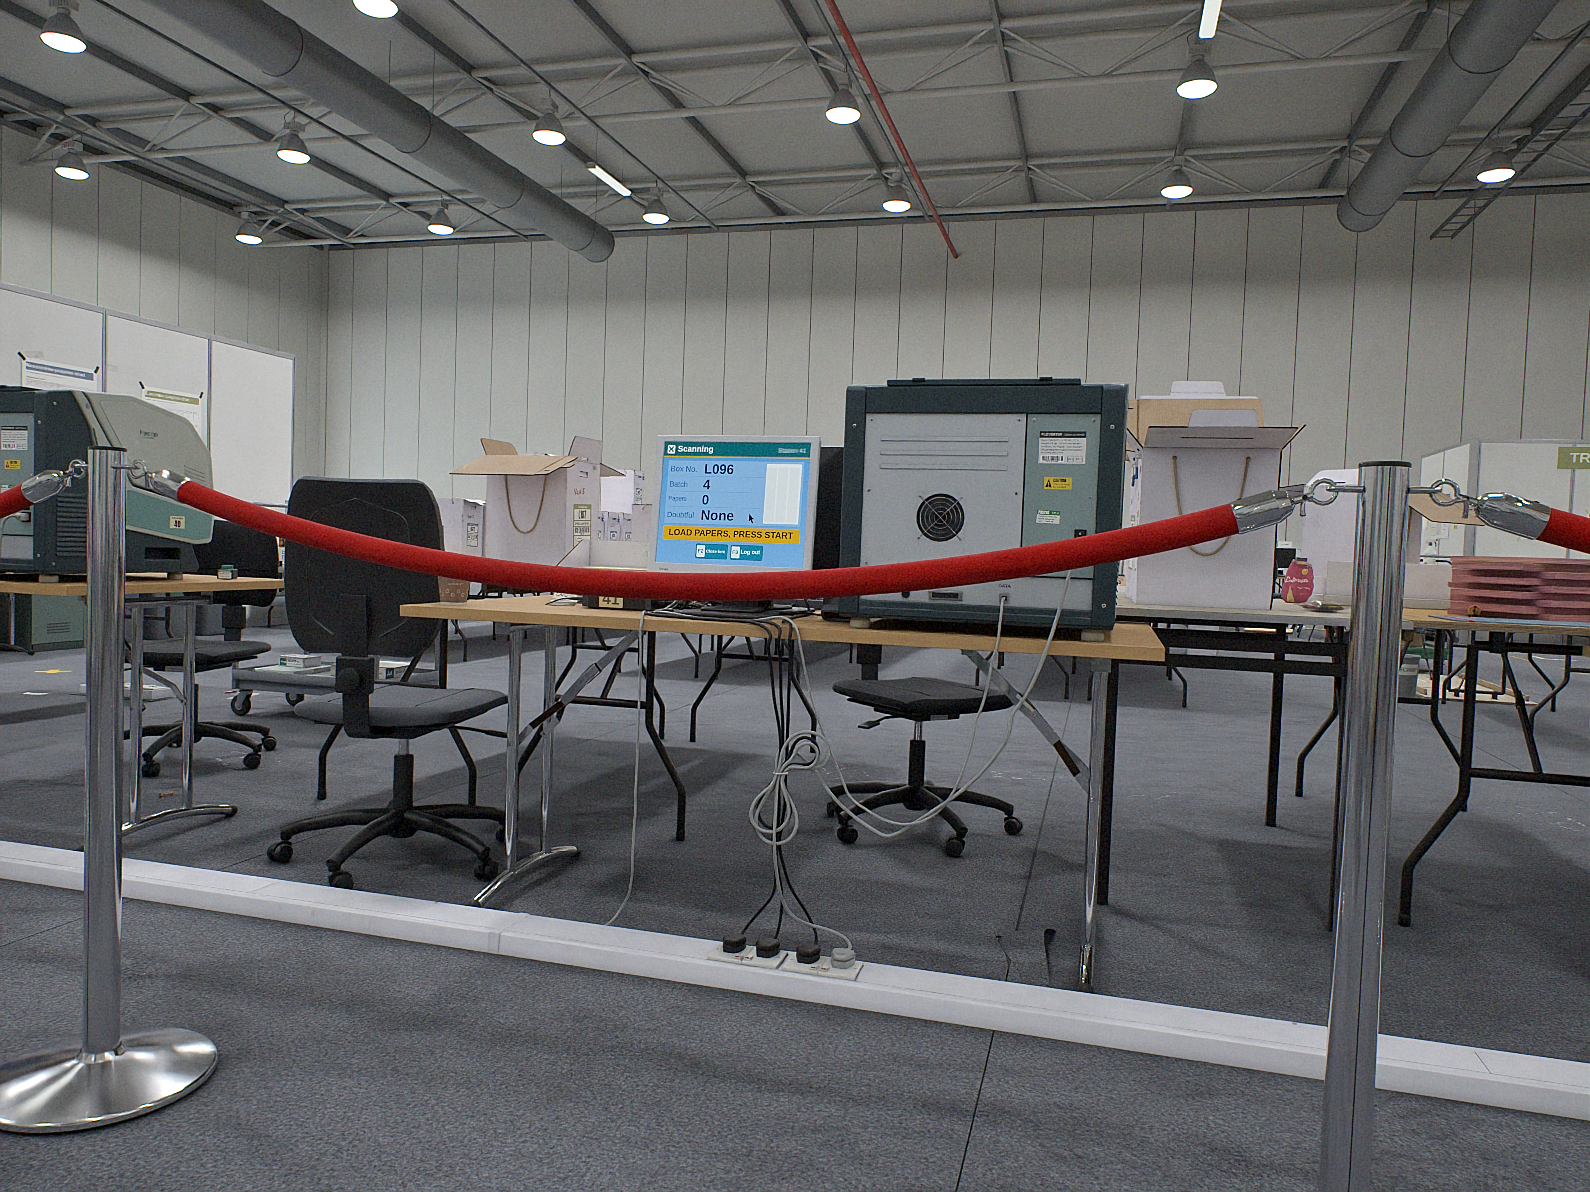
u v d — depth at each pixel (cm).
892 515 215.6
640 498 1055.8
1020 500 208.8
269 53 1478.3
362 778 395.9
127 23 1793.5
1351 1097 122.2
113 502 169.3
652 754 460.1
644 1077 182.3
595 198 2573.8
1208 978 234.5
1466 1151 168.3
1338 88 1874.7
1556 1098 180.5
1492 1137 172.7
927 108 2021.4
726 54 1828.5
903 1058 192.5
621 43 1784.0
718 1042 196.1
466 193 2587.2
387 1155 156.8
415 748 454.8
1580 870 331.0
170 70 1972.9
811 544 235.2
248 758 404.0
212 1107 168.0
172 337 890.7
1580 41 1482.7
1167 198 2194.6
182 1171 151.1
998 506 210.0
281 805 353.1
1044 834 351.0
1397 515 119.4
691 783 407.1
